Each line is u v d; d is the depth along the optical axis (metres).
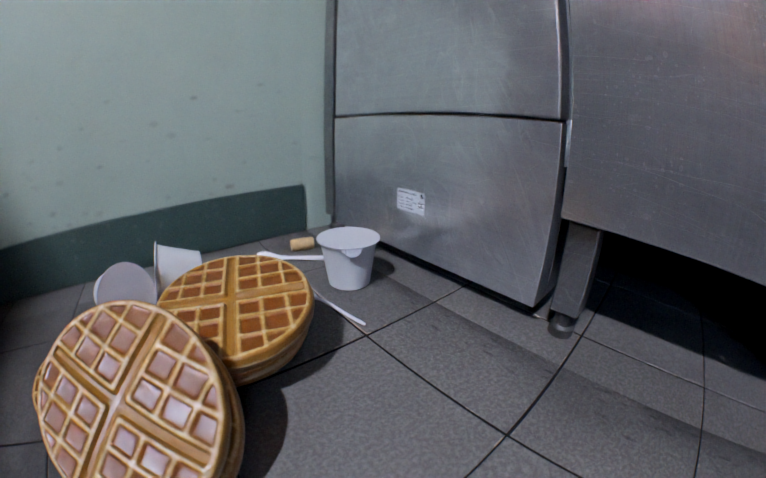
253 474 0.176
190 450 0.140
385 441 0.220
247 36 0.508
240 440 0.168
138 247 0.476
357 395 0.270
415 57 0.419
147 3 0.353
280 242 0.647
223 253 0.581
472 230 0.412
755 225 0.125
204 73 0.481
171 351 0.178
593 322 0.360
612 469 0.154
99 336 0.163
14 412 0.117
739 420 0.121
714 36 0.115
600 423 0.204
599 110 0.237
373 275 0.513
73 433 0.106
